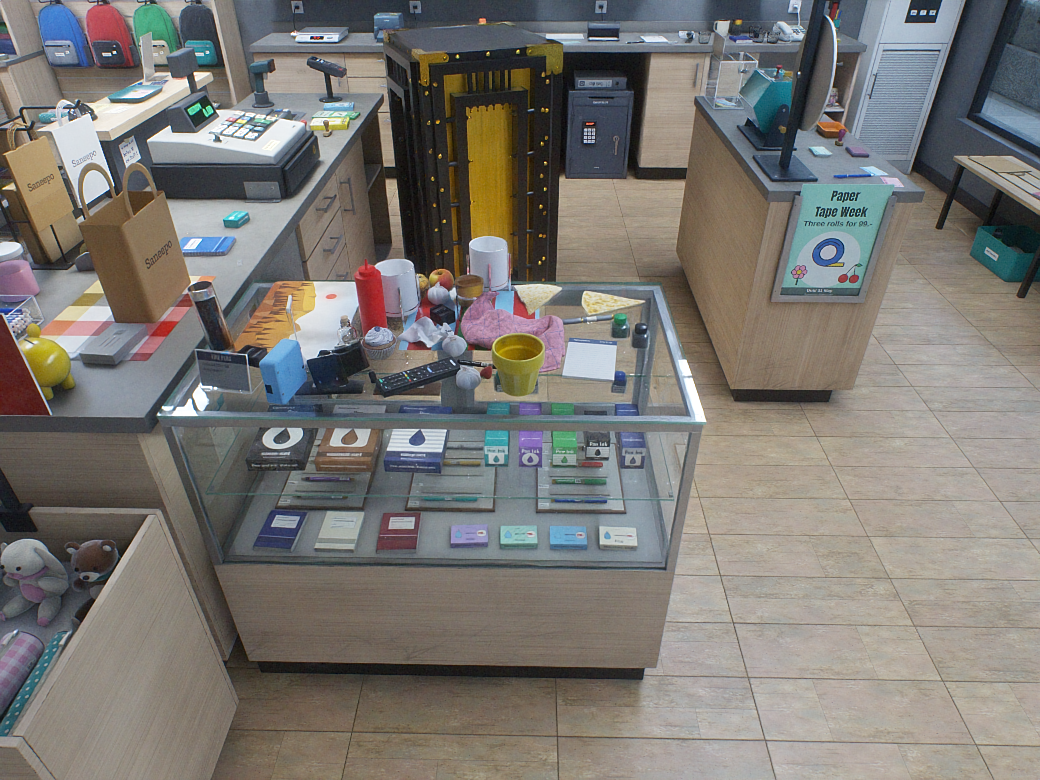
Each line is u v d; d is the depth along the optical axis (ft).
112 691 3.941
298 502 5.655
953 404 9.303
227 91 16.895
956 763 5.486
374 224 12.491
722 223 9.558
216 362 4.506
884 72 15.541
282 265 7.656
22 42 15.663
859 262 8.015
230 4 15.719
